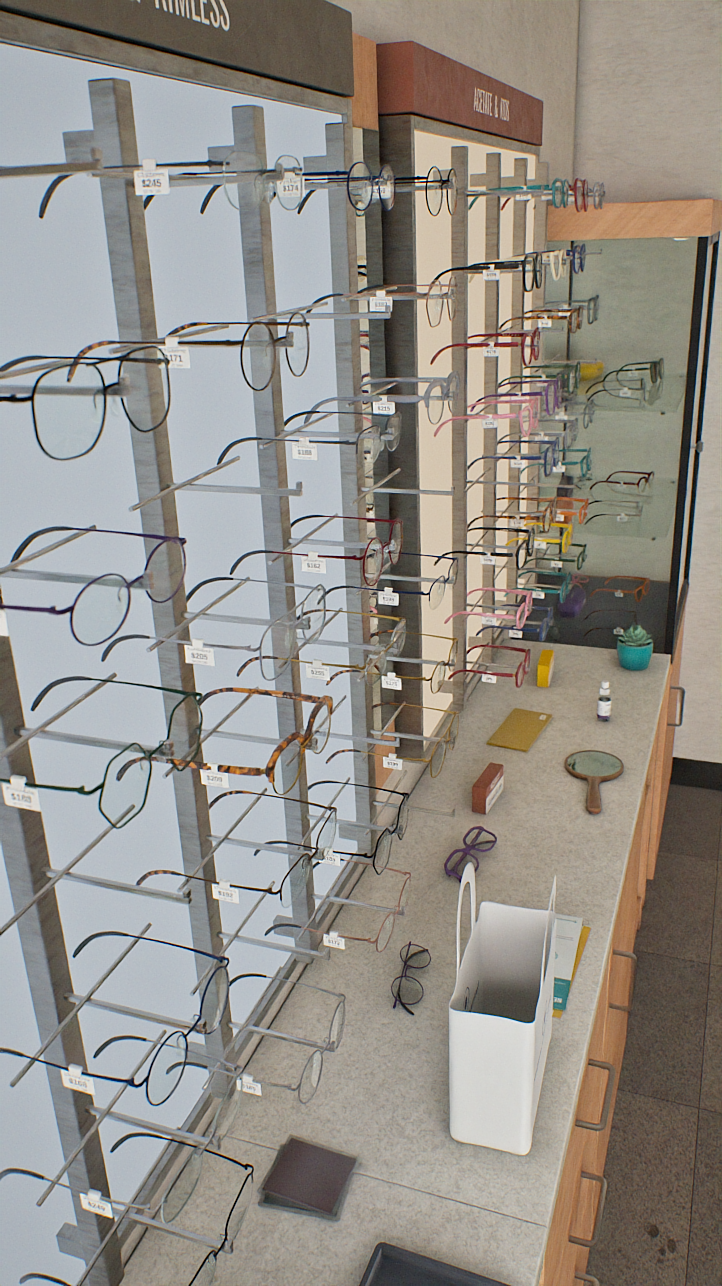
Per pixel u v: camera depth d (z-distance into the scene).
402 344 1.514
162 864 0.966
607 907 1.633
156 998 0.981
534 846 1.798
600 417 3.198
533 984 1.360
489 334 1.660
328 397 1.236
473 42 1.884
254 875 1.170
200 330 0.792
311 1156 1.208
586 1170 1.613
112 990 0.904
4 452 0.702
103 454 0.812
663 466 3.188
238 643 1.072
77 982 0.851
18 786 0.583
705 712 3.439
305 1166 1.196
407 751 1.775
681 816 3.372
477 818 1.888
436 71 1.464
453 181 1.062
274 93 1.009
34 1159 0.818
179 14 0.831
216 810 1.062
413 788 2.004
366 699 1.325
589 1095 1.519
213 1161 1.217
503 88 1.828
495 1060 1.164
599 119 2.895
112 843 0.881
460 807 1.926
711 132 2.815
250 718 1.118
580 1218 1.594
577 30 2.813
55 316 0.739
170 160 0.860
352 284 1.137
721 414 3.075
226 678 1.054
